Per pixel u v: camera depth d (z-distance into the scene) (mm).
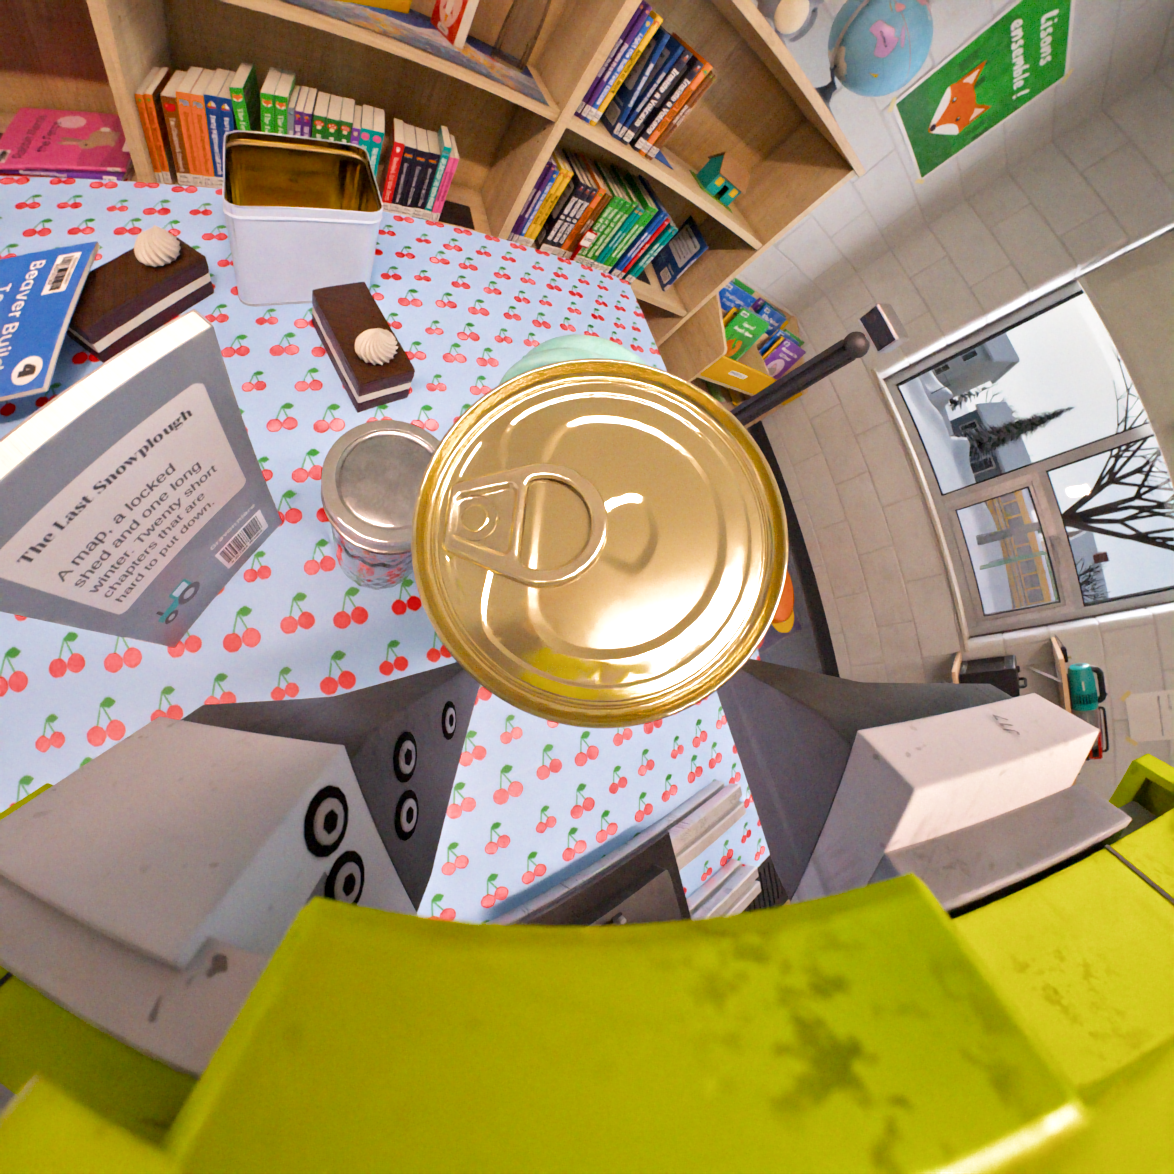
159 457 105
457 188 812
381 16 330
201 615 206
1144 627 809
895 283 1346
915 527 1552
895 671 1709
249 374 250
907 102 647
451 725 77
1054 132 623
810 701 55
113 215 182
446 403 351
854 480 1765
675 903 288
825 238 1248
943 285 1184
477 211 830
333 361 288
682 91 523
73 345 166
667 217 870
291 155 219
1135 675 836
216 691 202
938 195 982
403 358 292
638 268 1050
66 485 72
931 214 1082
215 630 210
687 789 401
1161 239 544
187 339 86
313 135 444
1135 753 821
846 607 1907
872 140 792
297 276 256
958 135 721
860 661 1868
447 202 776
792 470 2045
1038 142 675
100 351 170
